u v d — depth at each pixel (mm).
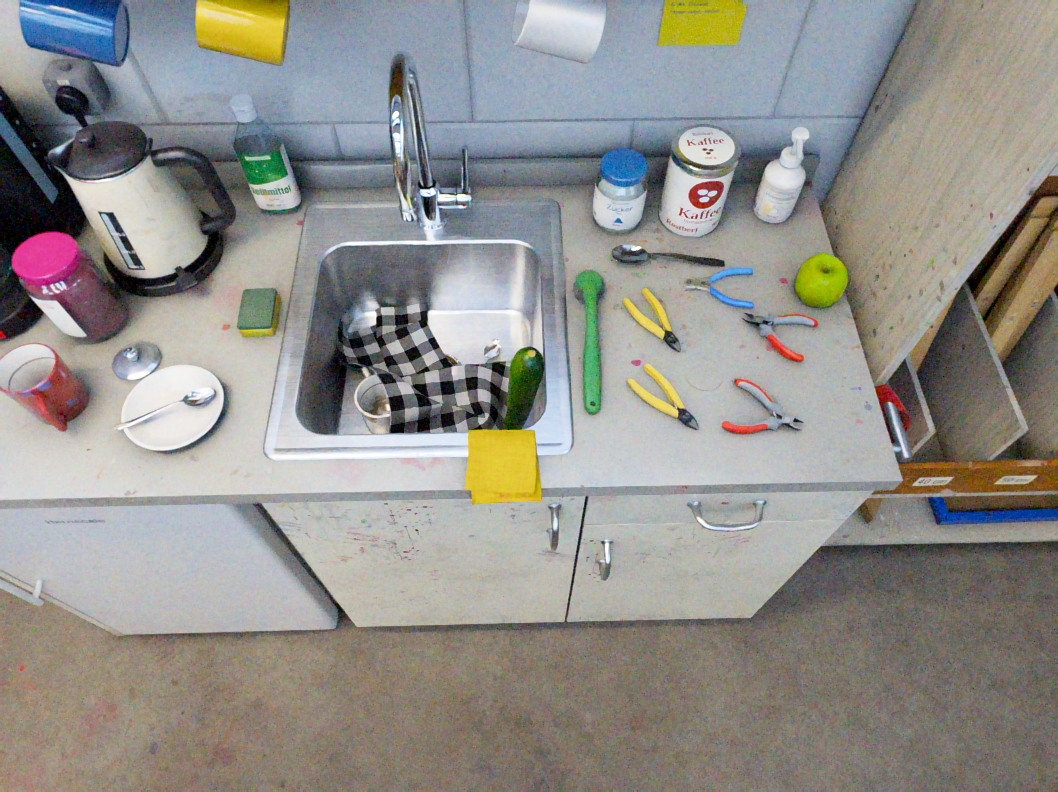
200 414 1072
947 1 998
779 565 1404
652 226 1276
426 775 1649
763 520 1205
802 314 1181
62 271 1026
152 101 1194
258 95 1187
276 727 1697
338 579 1409
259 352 1137
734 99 1215
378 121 1236
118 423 1072
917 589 1870
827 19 1101
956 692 1746
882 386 1217
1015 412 1417
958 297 1591
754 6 1081
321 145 1273
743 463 1046
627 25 1101
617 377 1118
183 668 1762
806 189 1324
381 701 1727
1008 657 1788
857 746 1686
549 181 1316
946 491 1604
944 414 1650
